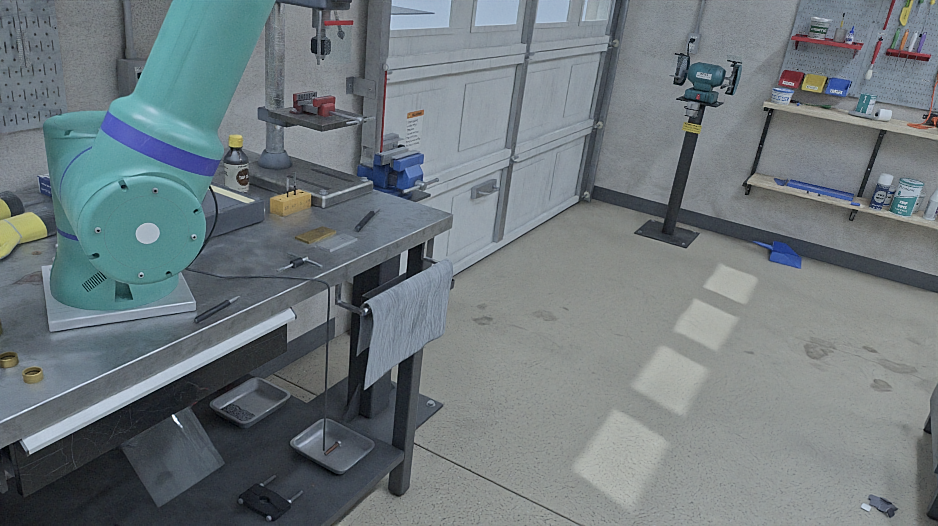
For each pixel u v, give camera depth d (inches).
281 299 51.08
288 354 104.87
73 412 38.64
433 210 70.48
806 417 108.23
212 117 37.82
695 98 162.10
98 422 41.27
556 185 177.63
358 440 79.62
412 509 81.38
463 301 131.27
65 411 38.18
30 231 53.51
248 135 85.19
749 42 166.15
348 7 65.32
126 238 36.43
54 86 62.65
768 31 163.41
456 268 140.02
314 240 59.91
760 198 175.49
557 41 149.04
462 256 143.81
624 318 132.23
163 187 36.50
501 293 136.18
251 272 53.36
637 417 103.23
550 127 163.64
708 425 103.37
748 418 106.21
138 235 36.72
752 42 165.82
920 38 148.59
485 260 150.02
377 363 60.87
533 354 116.43
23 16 58.71
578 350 119.30
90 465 72.29
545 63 150.39
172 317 46.09
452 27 113.95
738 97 171.02
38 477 38.88
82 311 44.12
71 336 42.76
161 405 45.15
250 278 52.43
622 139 188.97
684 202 185.55
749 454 98.06
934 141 153.43
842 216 167.23
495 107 136.02
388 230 64.24
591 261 156.07
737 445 99.67
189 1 35.66
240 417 81.72
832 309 146.71
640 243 169.92
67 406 38.19
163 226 37.30
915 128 146.96
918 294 159.71
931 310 152.07
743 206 178.17
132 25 68.08
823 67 159.29
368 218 65.33
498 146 143.01
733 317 137.88
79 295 44.04
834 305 148.73
